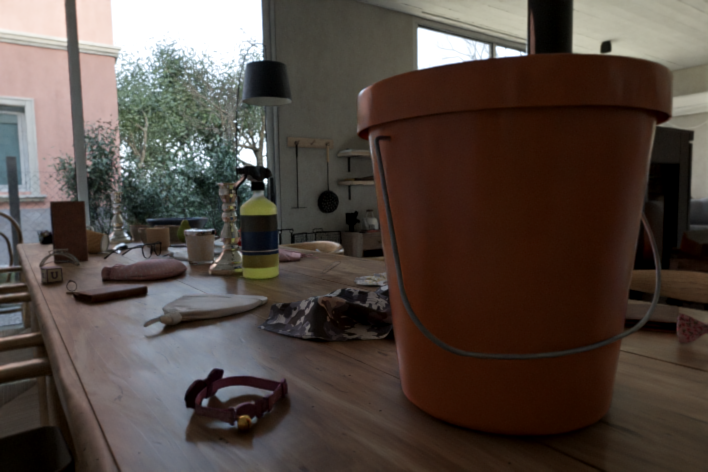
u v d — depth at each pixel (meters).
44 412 0.951
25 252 1.872
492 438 0.382
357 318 0.697
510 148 0.338
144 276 1.152
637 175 0.366
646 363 0.543
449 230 0.367
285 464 0.350
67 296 0.986
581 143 0.336
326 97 4.814
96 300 0.920
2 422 1.167
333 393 0.474
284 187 4.607
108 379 0.523
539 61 0.319
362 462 0.351
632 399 0.450
